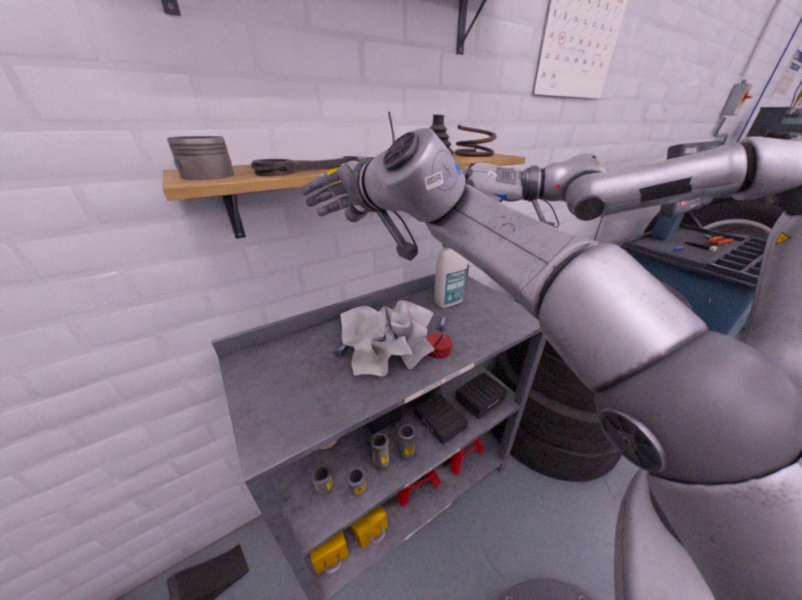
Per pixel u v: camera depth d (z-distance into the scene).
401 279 1.099
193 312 0.761
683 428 0.157
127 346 0.714
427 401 1.118
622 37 1.171
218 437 0.969
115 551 0.946
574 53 1.056
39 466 0.725
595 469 1.315
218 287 0.768
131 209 0.610
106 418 0.759
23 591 0.840
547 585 1.038
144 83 0.544
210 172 0.524
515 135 1.092
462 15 0.794
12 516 0.741
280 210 0.767
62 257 0.586
